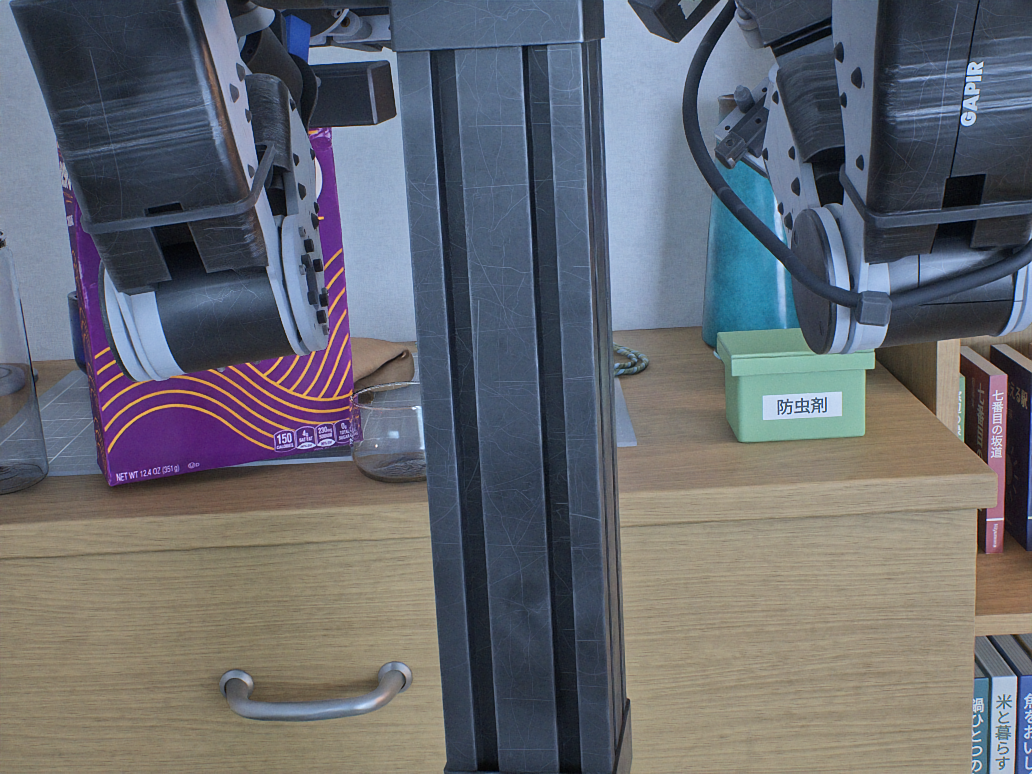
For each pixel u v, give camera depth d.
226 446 0.927
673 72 1.266
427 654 0.898
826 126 0.583
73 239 0.892
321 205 0.926
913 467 0.883
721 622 0.894
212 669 0.899
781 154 0.613
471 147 0.484
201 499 0.895
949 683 0.905
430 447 0.512
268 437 0.936
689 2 0.780
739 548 0.883
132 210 0.556
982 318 0.566
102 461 0.926
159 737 0.909
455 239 0.502
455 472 0.512
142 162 0.547
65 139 0.543
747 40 0.652
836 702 0.907
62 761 0.913
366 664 0.899
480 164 0.485
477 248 0.492
